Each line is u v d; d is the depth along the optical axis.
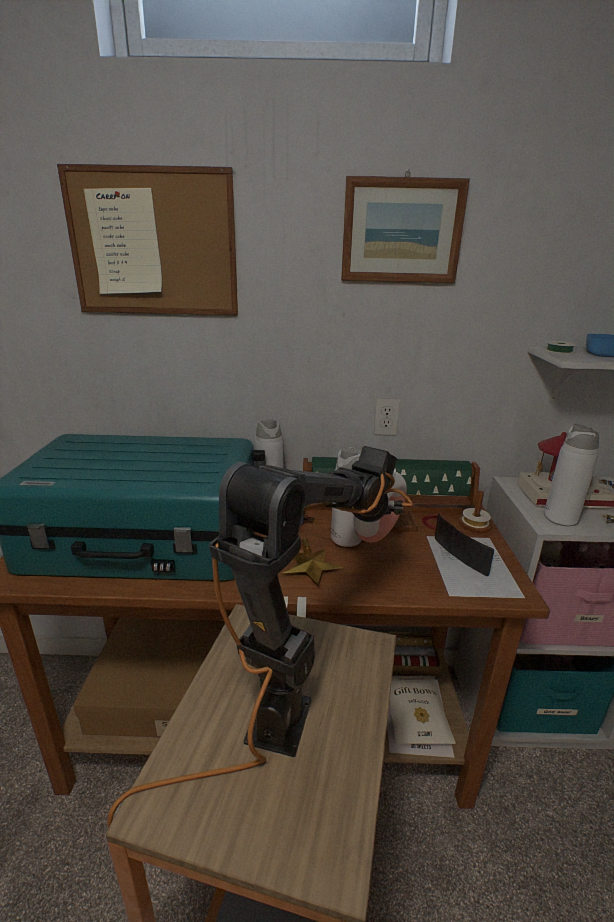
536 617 1.015
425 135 1.123
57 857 1.217
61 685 1.693
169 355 1.350
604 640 1.325
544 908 1.142
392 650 0.861
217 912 1.008
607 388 1.366
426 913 1.129
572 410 1.395
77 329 1.325
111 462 1.121
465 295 1.269
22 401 1.415
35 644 1.166
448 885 1.180
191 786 0.637
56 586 1.044
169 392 1.395
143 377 1.378
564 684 1.395
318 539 1.234
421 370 1.354
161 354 1.349
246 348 1.338
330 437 1.444
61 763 1.305
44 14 1.044
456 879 1.192
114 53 1.147
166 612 1.083
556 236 1.206
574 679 1.387
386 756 1.310
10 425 1.447
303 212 1.195
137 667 1.417
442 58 1.137
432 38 1.127
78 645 1.799
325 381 1.373
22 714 1.586
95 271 1.252
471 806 1.339
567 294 1.263
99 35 1.067
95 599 1.018
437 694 1.446
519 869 1.214
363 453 0.835
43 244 1.237
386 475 0.814
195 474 1.071
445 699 1.481
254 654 0.654
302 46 1.142
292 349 1.337
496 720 1.192
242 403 1.405
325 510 1.372
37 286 1.280
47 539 1.016
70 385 1.392
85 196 1.180
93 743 1.327
